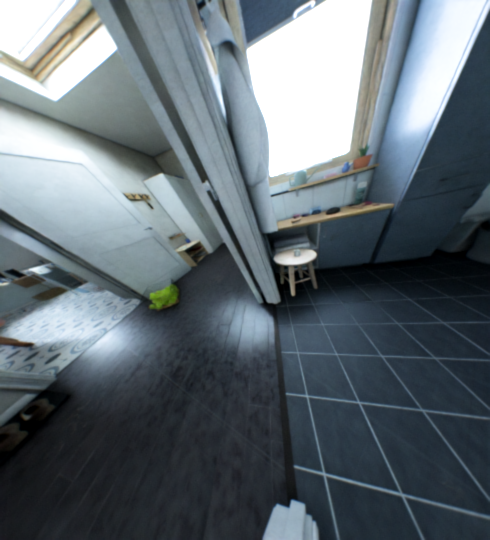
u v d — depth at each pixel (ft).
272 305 3.561
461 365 1.748
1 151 2.925
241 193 1.693
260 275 2.846
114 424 2.103
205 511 1.305
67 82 3.447
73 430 2.166
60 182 3.650
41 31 2.828
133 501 1.452
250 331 3.010
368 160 2.739
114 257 4.575
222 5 1.914
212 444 1.673
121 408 2.277
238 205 1.766
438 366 1.792
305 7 1.940
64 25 2.778
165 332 3.654
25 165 3.190
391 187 2.730
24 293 9.404
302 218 3.629
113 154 5.694
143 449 1.782
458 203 2.537
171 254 6.603
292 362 2.259
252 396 1.992
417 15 1.796
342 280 3.759
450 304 2.464
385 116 2.485
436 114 1.842
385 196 2.913
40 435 2.218
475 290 2.580
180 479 1.502
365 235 3.222
